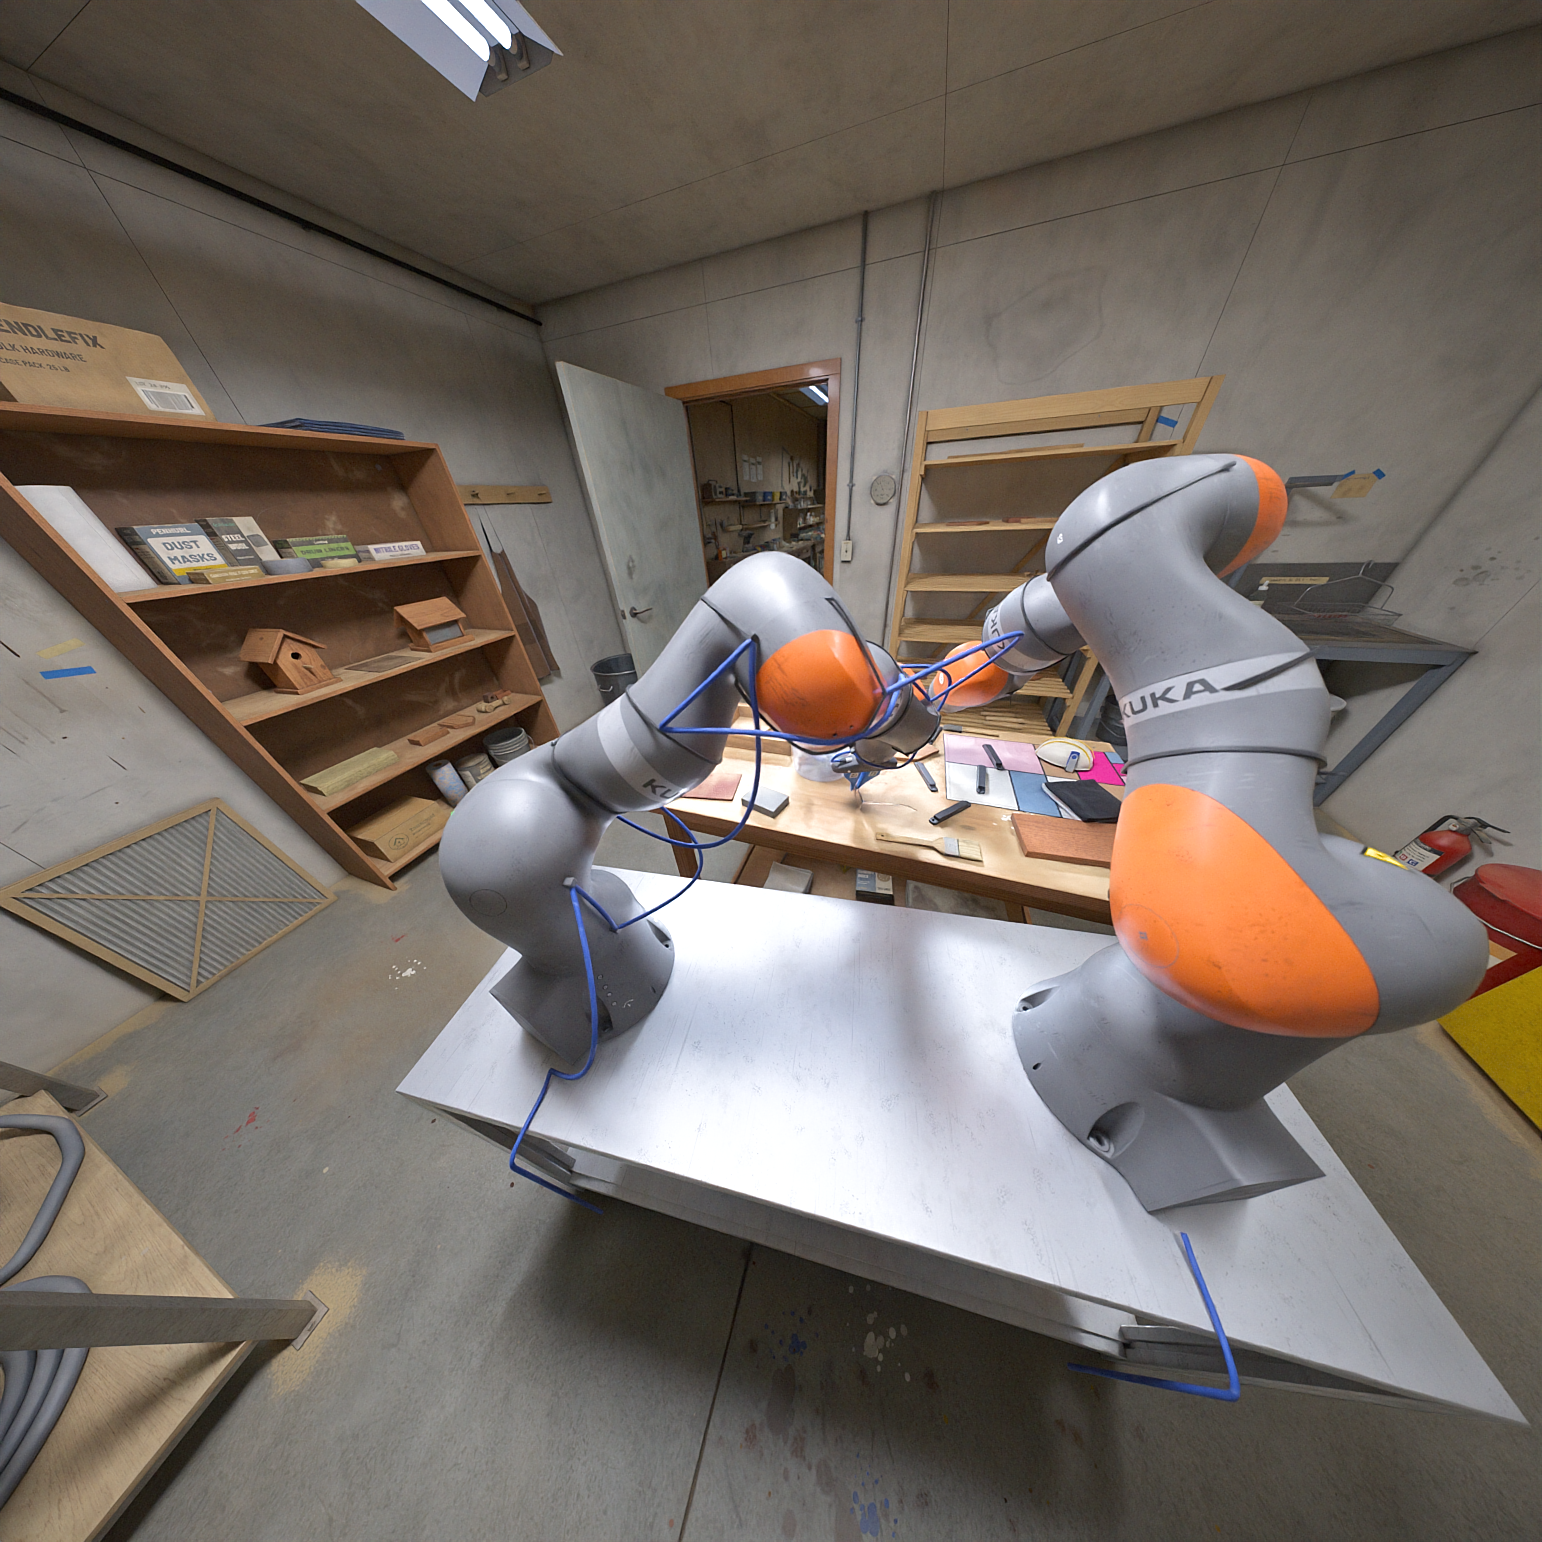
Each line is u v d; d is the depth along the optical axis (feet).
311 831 5.838
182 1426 2.331
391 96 3.910
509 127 4.292
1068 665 8.257
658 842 6.798
